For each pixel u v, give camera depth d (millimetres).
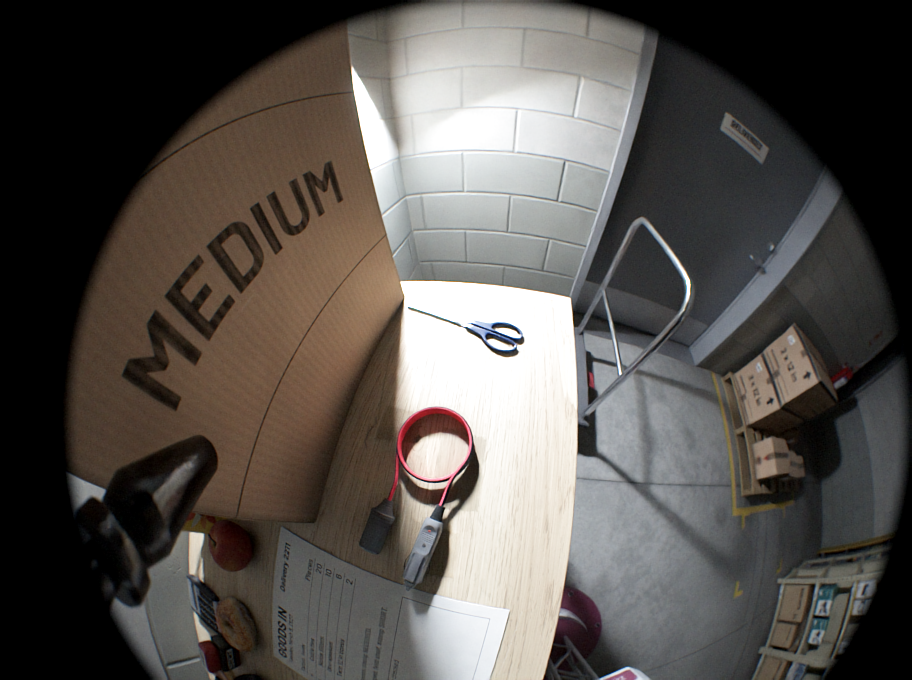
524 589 196
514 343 293
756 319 814
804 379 563
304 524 208
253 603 154
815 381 469
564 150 490
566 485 235
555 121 376
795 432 966
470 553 209
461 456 245
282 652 132
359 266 204
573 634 708
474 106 348
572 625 726
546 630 178
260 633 137
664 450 1179
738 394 1221
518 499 230
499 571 203
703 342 1317
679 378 1374
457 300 327
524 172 618
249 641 111
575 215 764
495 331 300
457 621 181
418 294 333
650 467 1142
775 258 461
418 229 926
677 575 902
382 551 206
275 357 136
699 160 325
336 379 225
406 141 483
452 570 203
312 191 99
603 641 794
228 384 96
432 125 424
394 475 226
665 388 1335
